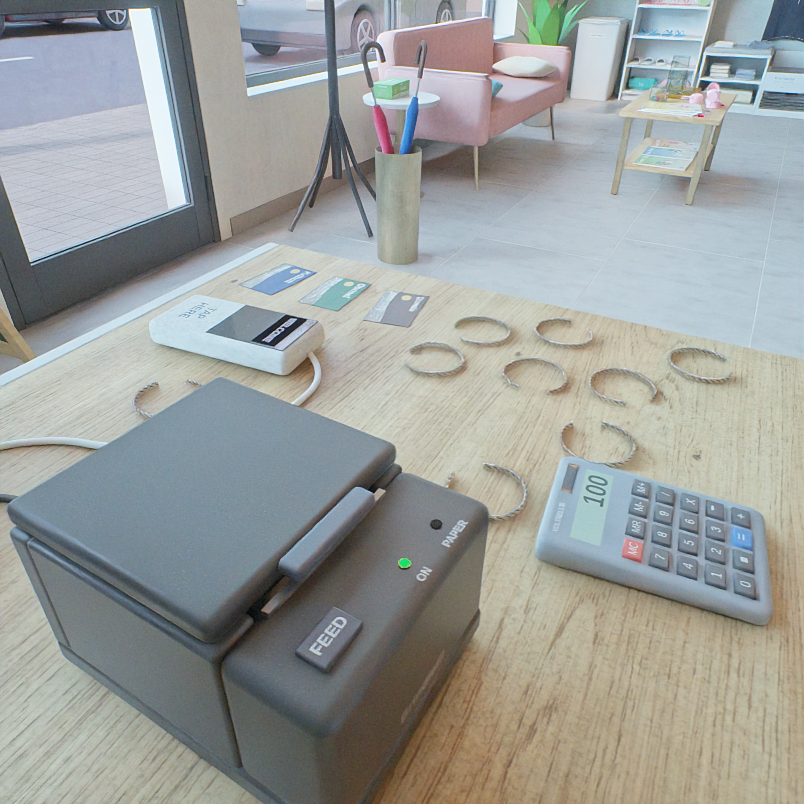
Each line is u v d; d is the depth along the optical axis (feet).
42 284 7.524
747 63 19.520
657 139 13.714
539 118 17.049
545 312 2.487
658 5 19.061
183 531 0.963
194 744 1.048
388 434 1.827
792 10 18.428
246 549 0.936
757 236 10.500
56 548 0.969
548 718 1.151
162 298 2.525
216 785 1.051
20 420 1.850
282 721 0.818
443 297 2.581
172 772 1.066
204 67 8.757
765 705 1.183
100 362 2.119
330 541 0.957
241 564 0.913
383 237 9.120
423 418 1.894
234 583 0.885
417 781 1.060
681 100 12.402
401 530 1.045
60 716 1.141
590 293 8.601
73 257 7.782
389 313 2.449
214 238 9.793
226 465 1.089
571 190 12.478
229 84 9.230
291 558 0.923
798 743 1.128
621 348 2.263
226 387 1.287
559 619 1.323
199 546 0.939
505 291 8.607
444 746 1.107
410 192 8.742
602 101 20.433
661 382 2.083
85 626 1.055
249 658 0.851
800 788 1.068
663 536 1.439
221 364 2.123
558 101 14.978
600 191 12.451
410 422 1.876
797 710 1.177
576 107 19.548
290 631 0.885
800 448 1.811
